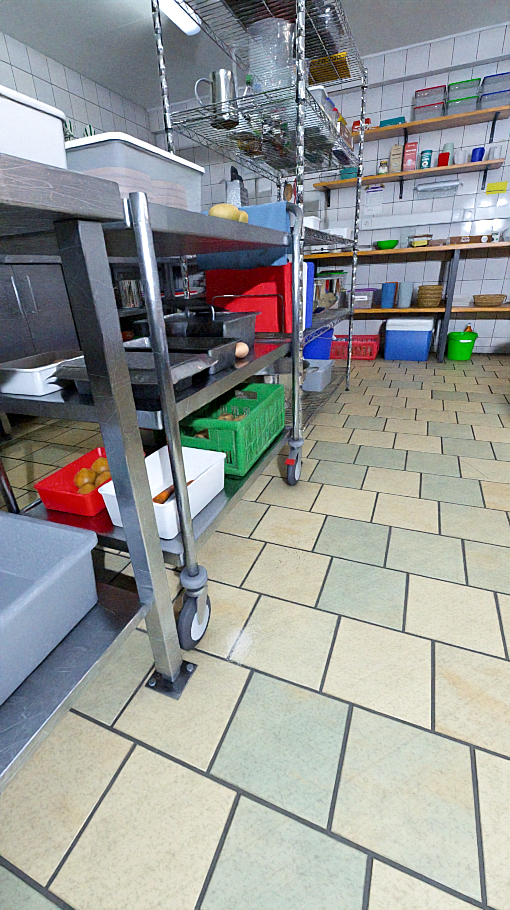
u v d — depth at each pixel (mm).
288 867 541
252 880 531
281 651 852
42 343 2210
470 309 2992
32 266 2096
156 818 598
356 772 640
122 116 3387
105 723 732
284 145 1683
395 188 3253
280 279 1469
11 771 476
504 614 911
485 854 543
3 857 566
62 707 542
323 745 679
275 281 1478
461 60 2743
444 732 688
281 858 550
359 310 3297
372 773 638
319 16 1529
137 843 572
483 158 2969
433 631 879
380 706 735
